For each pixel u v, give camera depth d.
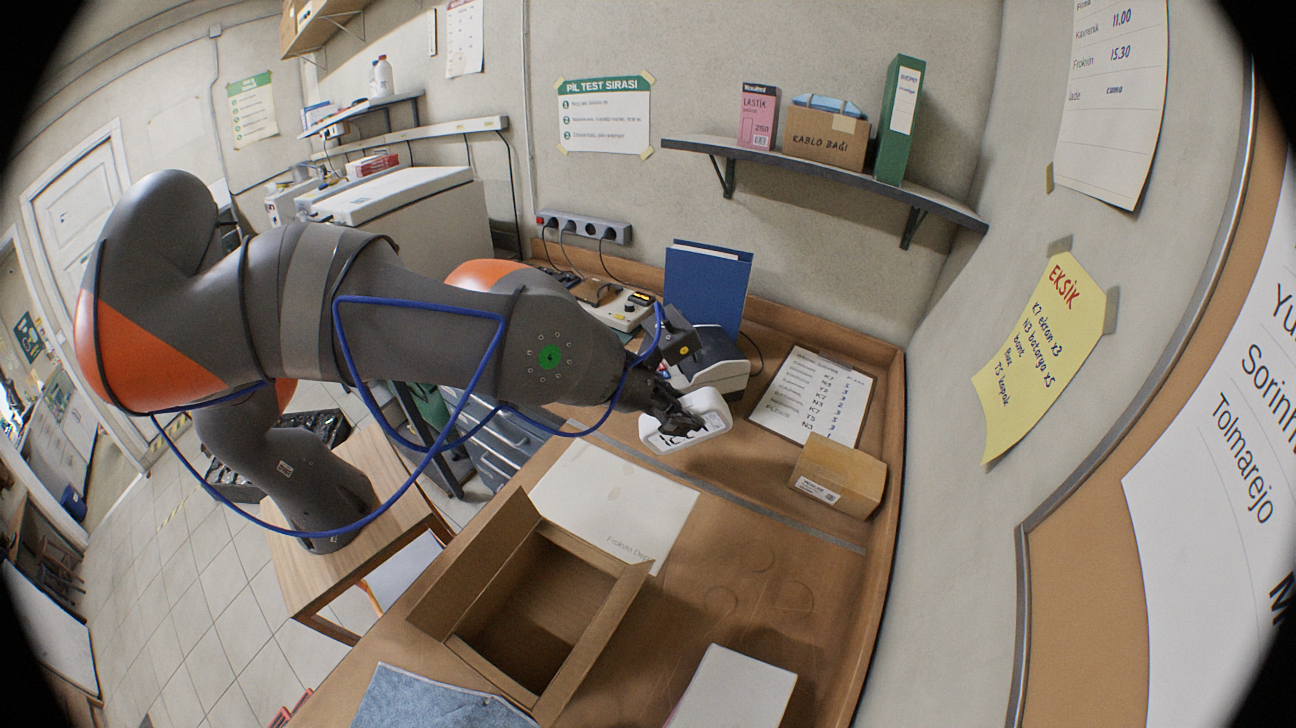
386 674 0.322
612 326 0.918
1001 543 0.224
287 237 0.193
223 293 0.154
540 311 0.292
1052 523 0.159
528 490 0.587
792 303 0.928
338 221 0.727
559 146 0.983
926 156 0.567
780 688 0.326
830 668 0.376
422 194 0.879
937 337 0.608
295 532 0.201
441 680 0.344
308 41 0.974
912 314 0.769
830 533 0.537
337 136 1.206
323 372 0.234
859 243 0.753
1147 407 0.094
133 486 0.927
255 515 1.175
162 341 0.117
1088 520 0.123
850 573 0.482
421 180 0.888
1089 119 0.148
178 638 0.522
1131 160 0.102
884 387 0.807
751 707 0.311
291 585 0.490
